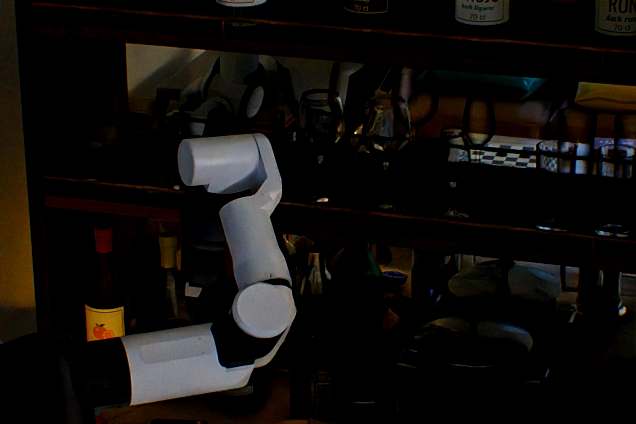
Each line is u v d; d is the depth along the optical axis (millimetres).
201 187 2604
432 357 3018
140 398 2384
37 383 2337
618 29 2808
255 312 2414
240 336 2405
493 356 3008
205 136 2614
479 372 3000
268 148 2581
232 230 2518
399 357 3118
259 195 2538
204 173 2547
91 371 2350
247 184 2594
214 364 2397
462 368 2996
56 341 2350
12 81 3359
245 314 2410
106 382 2355
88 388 2349
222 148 2557
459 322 3115
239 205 2524
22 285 3507
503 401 3037
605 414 3221
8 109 3382
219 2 3007
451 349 3025
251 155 2570
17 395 2379
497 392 3023
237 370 2409
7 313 3541
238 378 2417
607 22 2813
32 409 2336
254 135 2592
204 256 2664
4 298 3531
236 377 2414
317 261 3103
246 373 2416
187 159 2556
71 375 2345
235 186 2588
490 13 2868
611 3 2799
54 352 2345
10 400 2367
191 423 3133
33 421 2334
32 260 3481
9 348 2363
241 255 2498
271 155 2578
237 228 2514
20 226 3463
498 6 2870
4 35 3331
